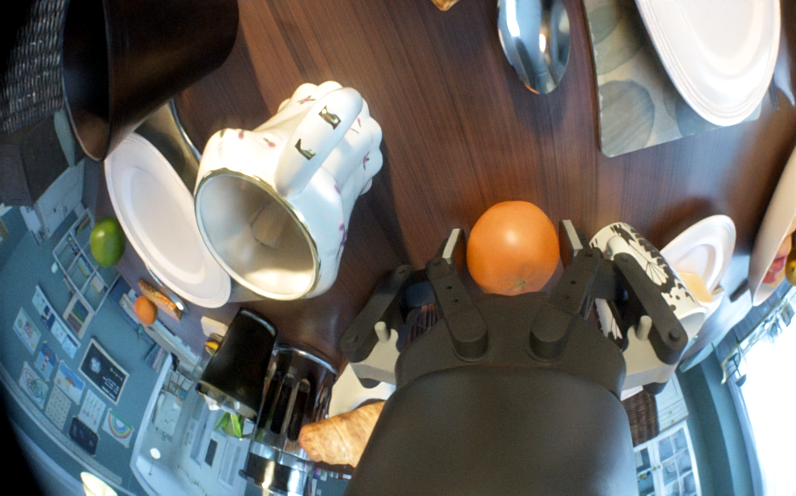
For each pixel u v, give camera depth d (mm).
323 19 108
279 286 112
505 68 122
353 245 205
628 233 159
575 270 94
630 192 159
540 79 116
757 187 123
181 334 417
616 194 162
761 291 168
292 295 102
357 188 130
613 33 94
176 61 66
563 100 128
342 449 142
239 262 110
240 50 113
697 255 185
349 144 116
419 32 114
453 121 143
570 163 152
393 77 129
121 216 171
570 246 120
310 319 279
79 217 1013
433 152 156
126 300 1040
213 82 122
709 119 90
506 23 101
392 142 153
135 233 190
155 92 63
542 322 74
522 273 142
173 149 145
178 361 1578
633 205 166
